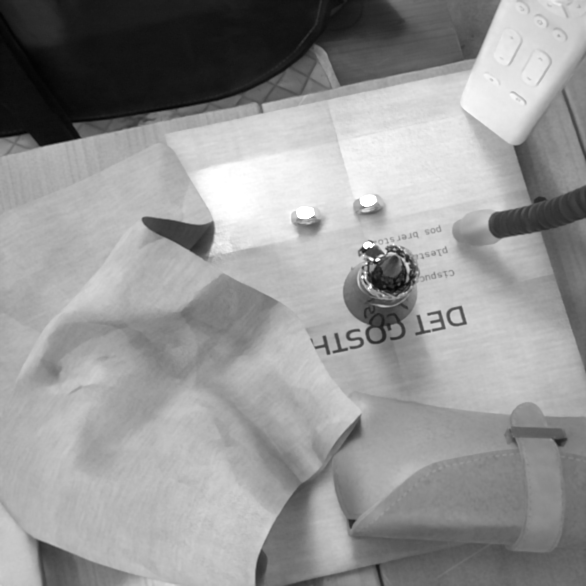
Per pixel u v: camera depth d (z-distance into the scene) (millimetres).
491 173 411
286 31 572
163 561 327
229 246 405
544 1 299
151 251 349
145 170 410
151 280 353
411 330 395
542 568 377
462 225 382
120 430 359
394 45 1113
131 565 333
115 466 345
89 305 353
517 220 353
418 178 411
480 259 402
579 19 295
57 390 369
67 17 504
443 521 334
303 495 381
